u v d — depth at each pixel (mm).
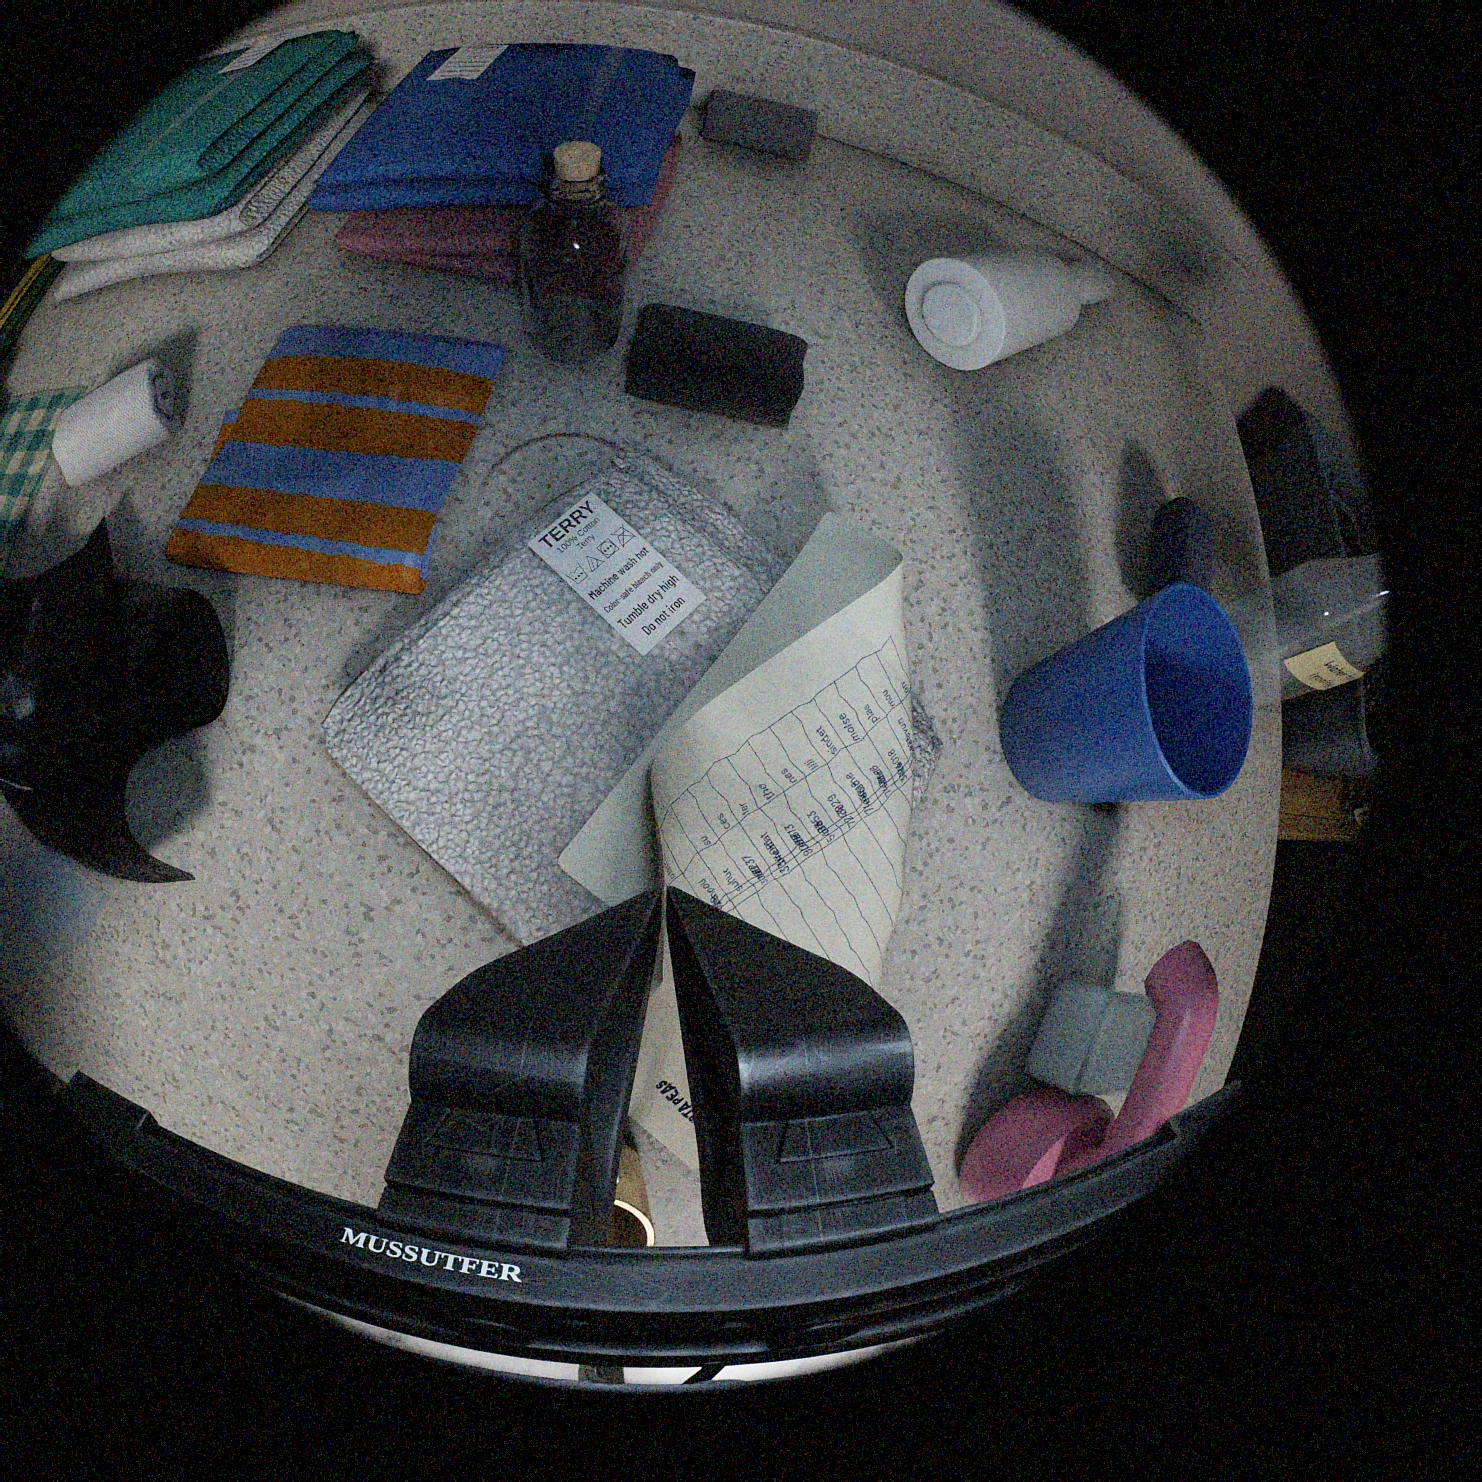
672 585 219
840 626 193
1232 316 331
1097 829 234
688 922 108
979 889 224
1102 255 334
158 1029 179
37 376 244
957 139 295
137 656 171
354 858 209
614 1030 78
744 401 235
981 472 269
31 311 253
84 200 174
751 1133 56
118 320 256
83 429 199
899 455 266
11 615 182
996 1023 211
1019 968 217
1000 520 264
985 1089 203
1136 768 161
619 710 208
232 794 209
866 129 312
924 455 268
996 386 284
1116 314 320
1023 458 274
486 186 223
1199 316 335
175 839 202
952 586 253
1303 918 803
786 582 224
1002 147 286
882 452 265
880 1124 55
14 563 218
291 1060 186
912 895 222
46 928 179
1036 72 229
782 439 262
